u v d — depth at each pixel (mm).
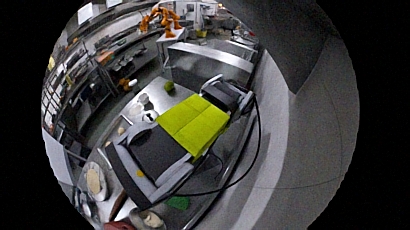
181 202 292
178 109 137
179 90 642
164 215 256
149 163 85
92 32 1427
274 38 116
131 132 95
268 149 194
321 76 71
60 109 485
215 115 141
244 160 310
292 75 139
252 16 107
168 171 78
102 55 1182
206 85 186
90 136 1172
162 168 85
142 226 172
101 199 184
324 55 53
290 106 173
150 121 431
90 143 1096
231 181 290
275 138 188
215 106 153
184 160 95
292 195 52
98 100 1398
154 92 630
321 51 58
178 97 610
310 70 102
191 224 187
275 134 197
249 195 141
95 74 2033
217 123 132
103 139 407
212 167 391
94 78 2062
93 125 1312
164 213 262
